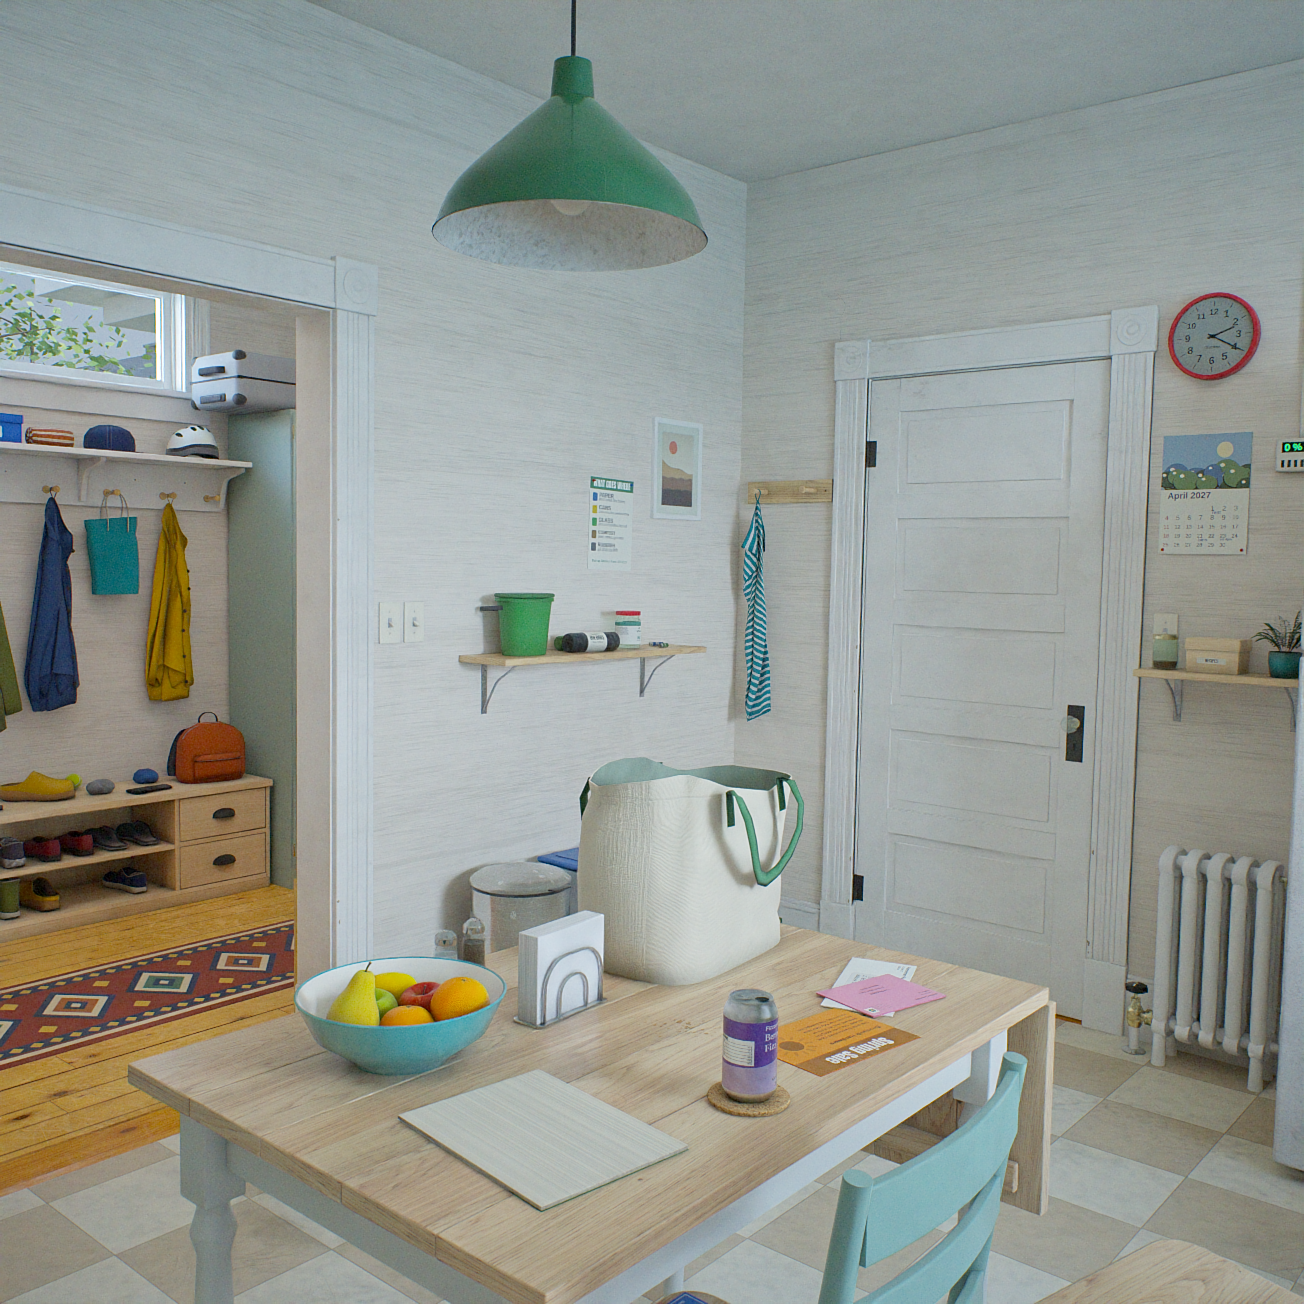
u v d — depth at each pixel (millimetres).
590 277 3946
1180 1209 2740
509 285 3687
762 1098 1481
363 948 3400
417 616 3489
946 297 4049
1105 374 3727
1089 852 3818
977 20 3161
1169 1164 2948
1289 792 3447
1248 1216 2716
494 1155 1343
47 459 4843
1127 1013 3637
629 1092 1522
